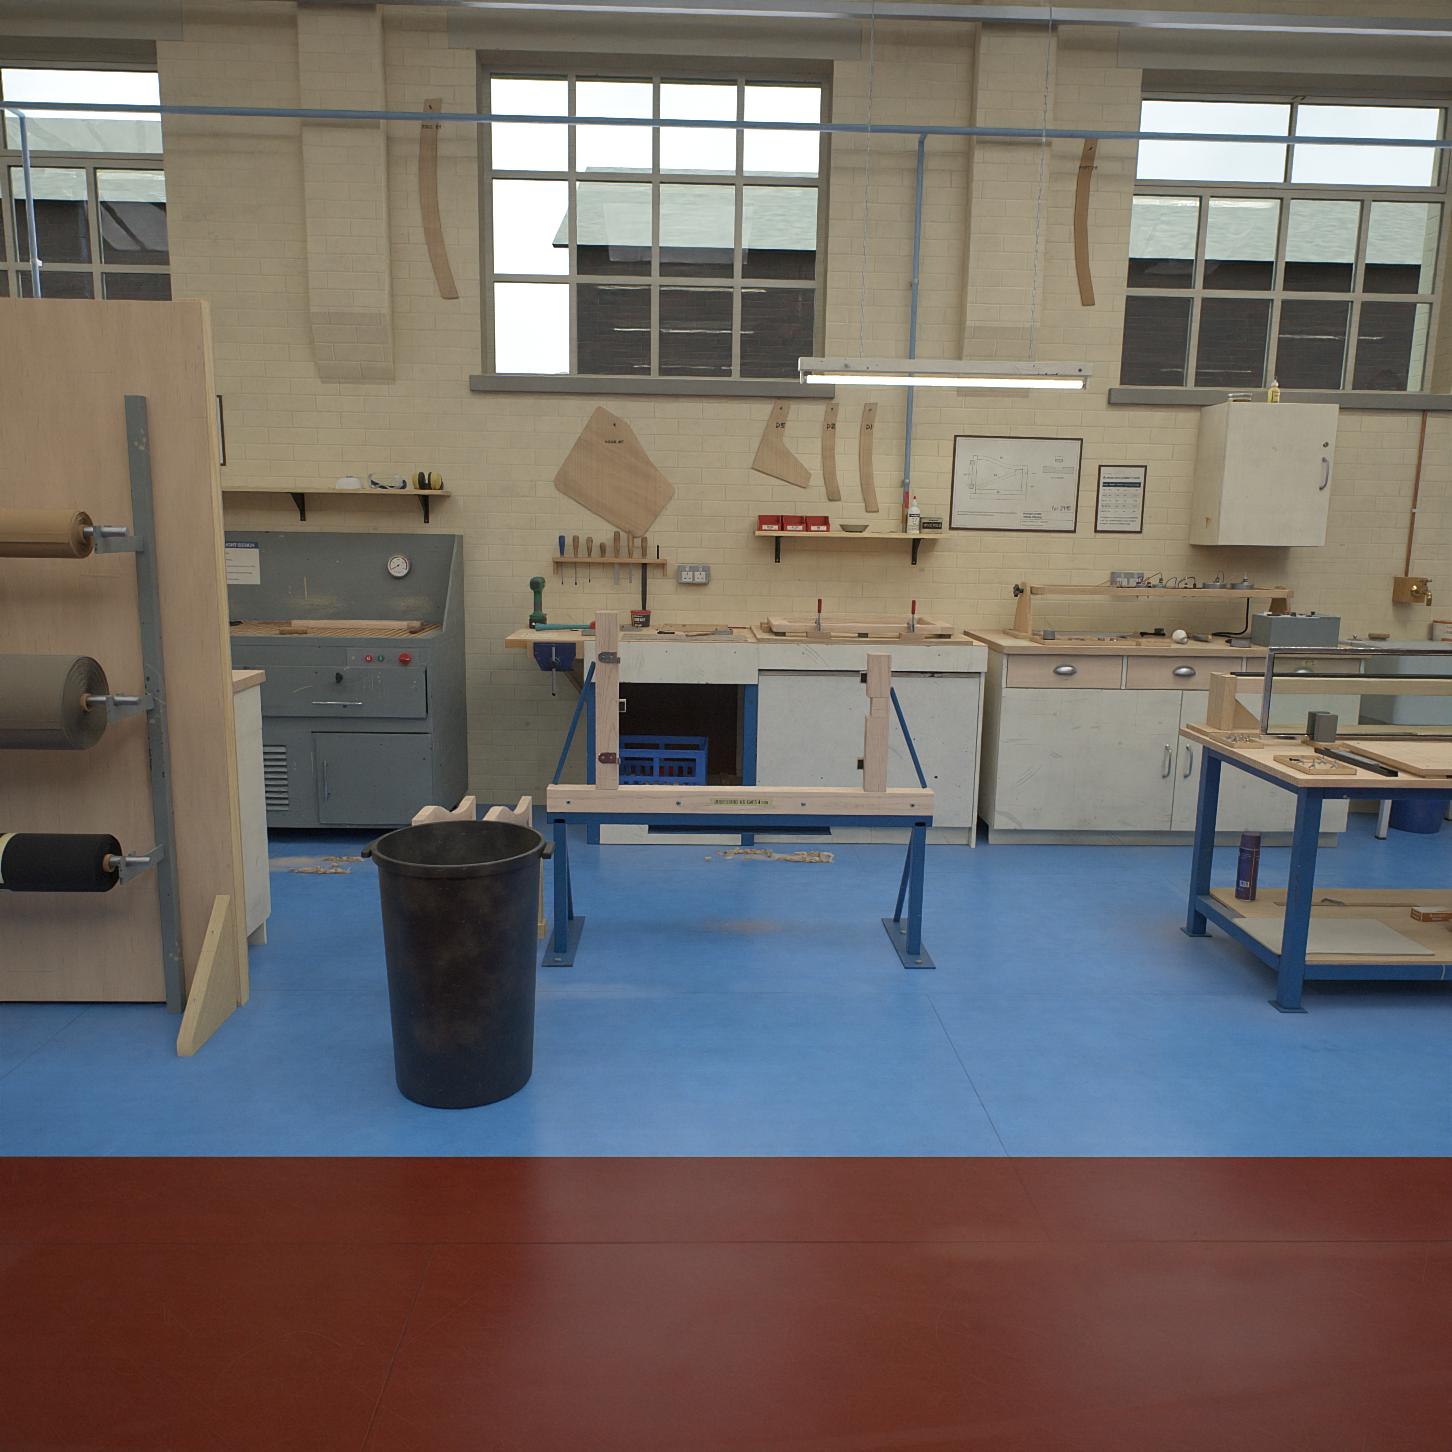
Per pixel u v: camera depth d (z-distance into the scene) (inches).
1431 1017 132.89
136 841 126.34
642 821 144.74
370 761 191.14
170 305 116.90
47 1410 71.51
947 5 194.36
